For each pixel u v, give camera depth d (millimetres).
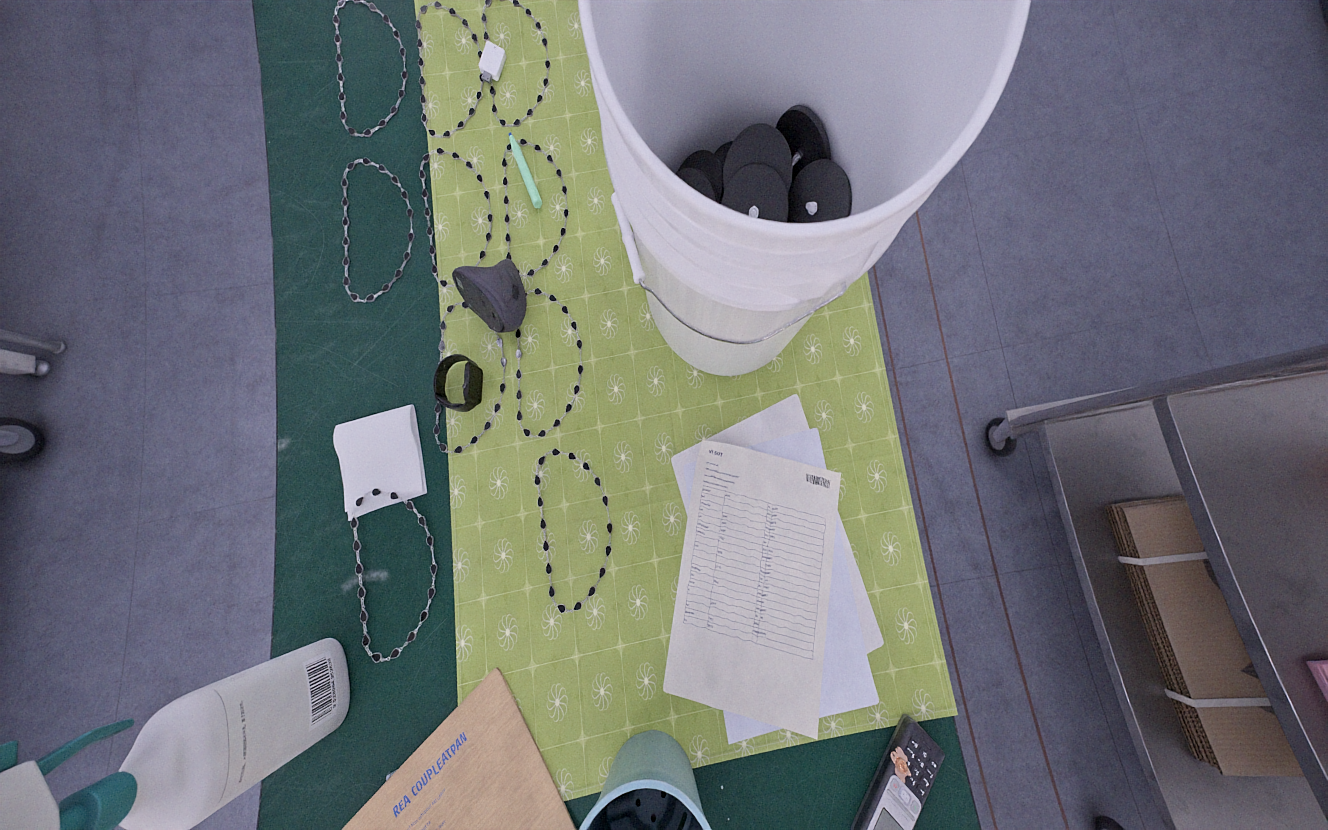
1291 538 942
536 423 622
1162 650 1138
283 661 510
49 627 1356
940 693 576
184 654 1342
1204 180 1543
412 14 708
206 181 1535
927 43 371
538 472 612
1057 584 1371
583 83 695
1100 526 1198
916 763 545
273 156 674
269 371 1452
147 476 1408
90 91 1567
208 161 1545
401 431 607
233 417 1432
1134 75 1595
